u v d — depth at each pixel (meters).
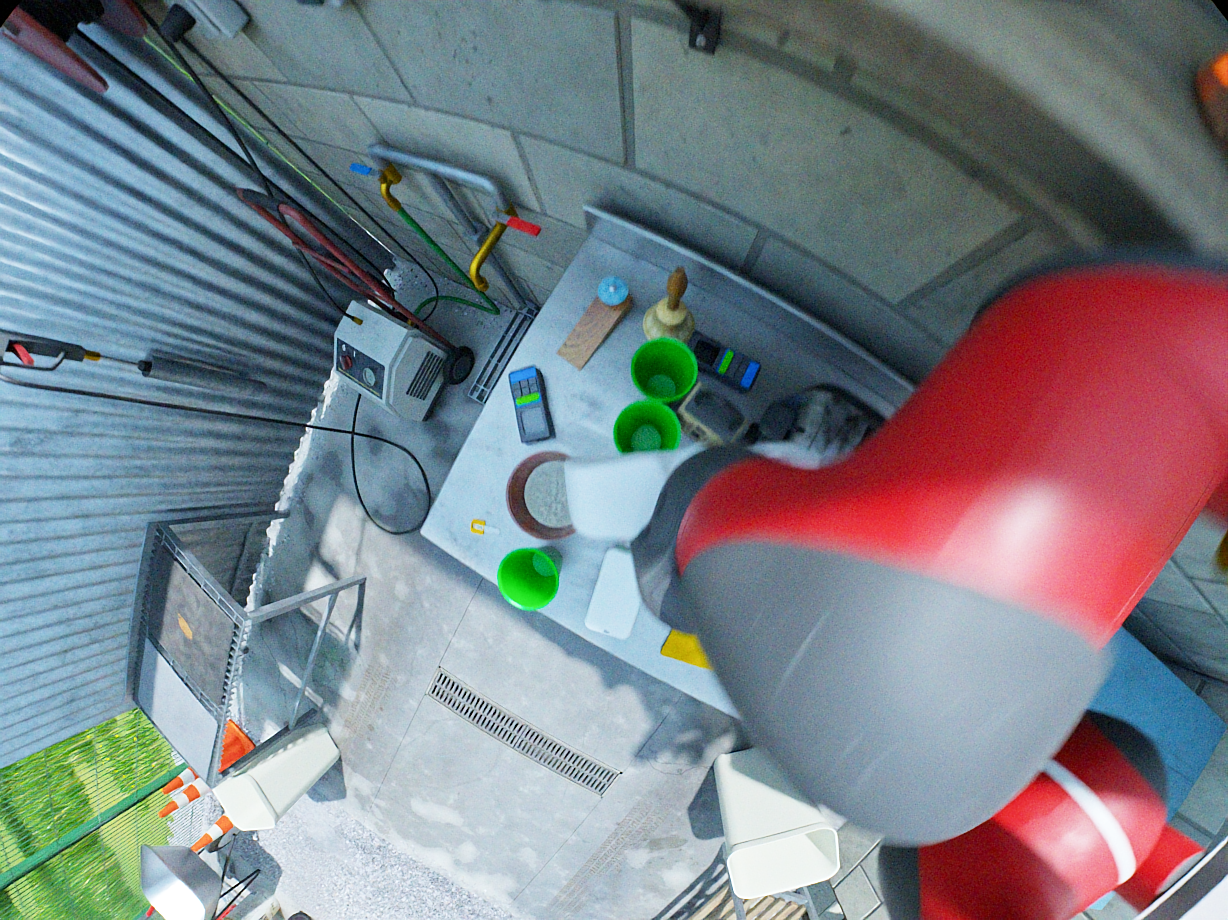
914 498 0.069
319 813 1.582
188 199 0.633
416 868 1.536
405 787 1.526
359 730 1.540
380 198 0.883
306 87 0.459
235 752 1.535
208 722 0.923
